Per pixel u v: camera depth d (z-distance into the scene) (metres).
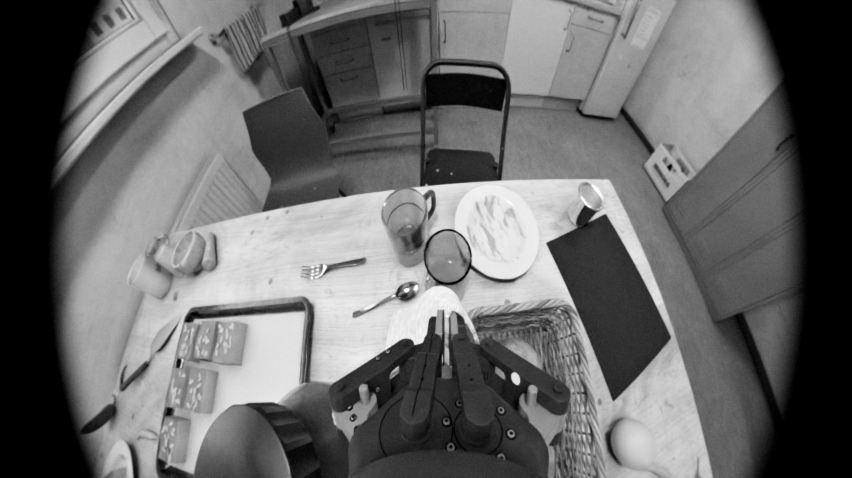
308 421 0.128
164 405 0.267
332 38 1.292
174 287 0.392
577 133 1.722
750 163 0.600
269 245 0.430
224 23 0.736
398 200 0.360
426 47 1.432
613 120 1.856
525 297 0.354
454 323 0.146
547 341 0.315
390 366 0.107
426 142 1.683
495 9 1.224
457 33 1.361
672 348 0.279
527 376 0.090
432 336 0.128
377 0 0.840
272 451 0.085
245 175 1.015
